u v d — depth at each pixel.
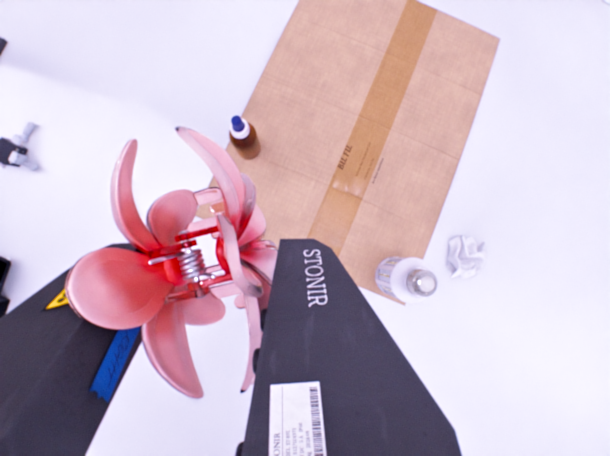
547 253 0.461
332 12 0.482
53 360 0.067
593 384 0.446
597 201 0.470
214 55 0.477
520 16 0.495
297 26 0.479
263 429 0.055
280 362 0.066
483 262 0.440
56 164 0.458
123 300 0.088
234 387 0.437
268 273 0.122
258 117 0.465
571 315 0.454
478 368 0.445
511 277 0.457
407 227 0.456
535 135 0.477
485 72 0.479
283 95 0.469
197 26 0.480
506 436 0.437
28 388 0.061
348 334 0.071
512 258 0.460
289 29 0.478
